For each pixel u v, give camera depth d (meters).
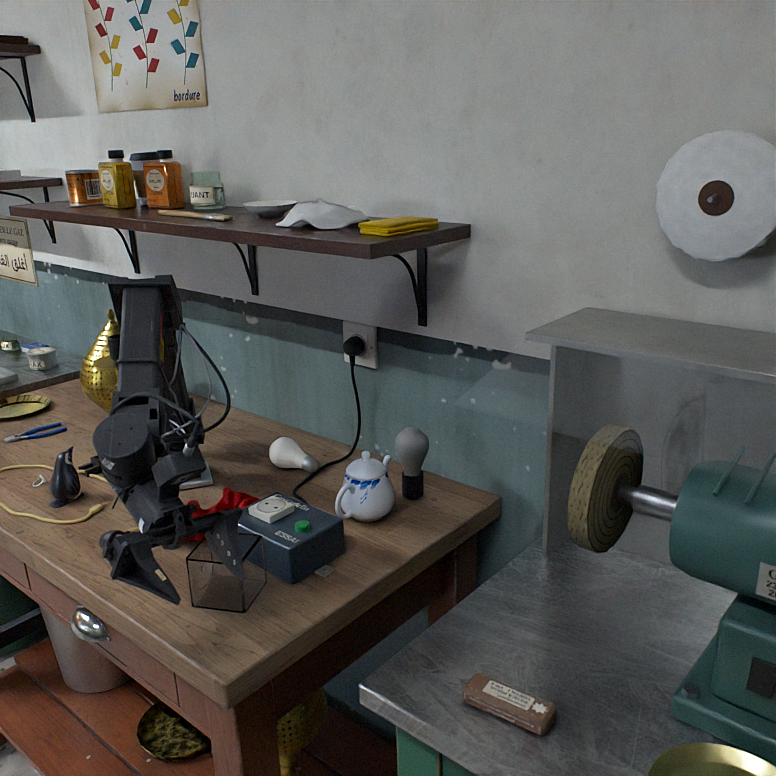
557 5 1.022
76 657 1.791
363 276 1.390
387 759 1.623
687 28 0.926
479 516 1.267
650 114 0.982
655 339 0.915
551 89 1.060
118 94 1.729
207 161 1.591
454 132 1.181
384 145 1.277
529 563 1.111
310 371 1.558
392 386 1.417
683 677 0.878
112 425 0.872
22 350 2.247
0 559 1.405
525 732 0.805
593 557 1.121
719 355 0.848
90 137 1.858
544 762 0.767
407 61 1.202
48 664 1.941
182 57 1.551
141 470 0.883
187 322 1.801
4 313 2.475
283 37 1.359
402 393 1.405
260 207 1.339
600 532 0.869
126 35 1.652
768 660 0.749
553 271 1.134
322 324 1.496
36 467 1.472
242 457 1.493
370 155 1.302
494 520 1.343
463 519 1.238
